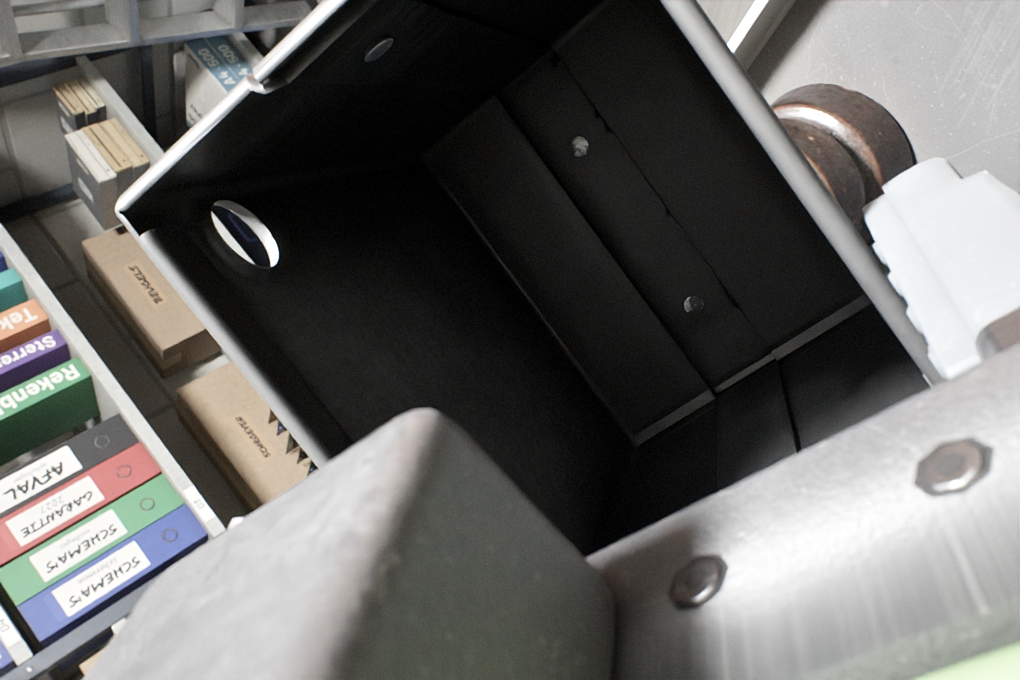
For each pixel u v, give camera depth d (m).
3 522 1.551
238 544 0.058
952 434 0.053
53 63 2.034
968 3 0.284
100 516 1.610
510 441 0.180
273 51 0.108
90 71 2.055
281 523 0.055
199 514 1.630
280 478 2.024
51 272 2.330
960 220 0.084
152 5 2.158
